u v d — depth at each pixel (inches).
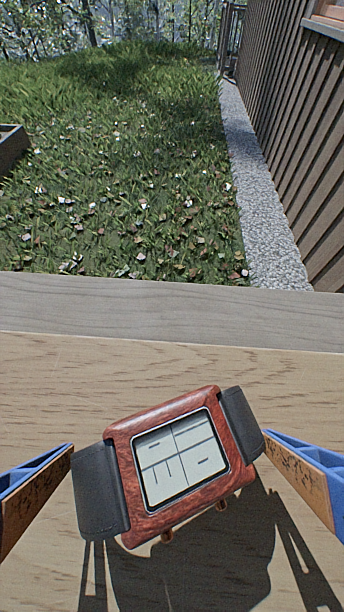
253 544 3.74
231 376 5.35
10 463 4.25
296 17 73.56
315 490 2.32
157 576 3.50
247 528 3.85
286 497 4.10
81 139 101.52
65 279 9.43
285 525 3.88
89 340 5.75
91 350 5.60
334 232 49.08
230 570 3.56
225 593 3.42
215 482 2.64
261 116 103.99
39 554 3.59
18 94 122.28
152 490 2.61
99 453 2.79
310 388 5.24
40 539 3.69
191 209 71.53
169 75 155.97
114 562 3.57
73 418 4.73
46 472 2.73
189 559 3.62
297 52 71.10
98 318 8.42
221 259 58.50
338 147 49.34
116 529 2.47
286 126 76.73
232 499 4.07
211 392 3.19
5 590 3.35
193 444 2.90
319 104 57.63
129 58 184.37
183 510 2.48
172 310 8.73
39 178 78.86
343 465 2.49
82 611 3.27
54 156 90.28
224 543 3.73
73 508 3.92
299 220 64.37
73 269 54.95
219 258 60.21
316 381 5.34
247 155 97.88
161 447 2.84
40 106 115.68
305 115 63.35
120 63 172.34
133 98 132.70
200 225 66.55
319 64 58.23
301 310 8.93
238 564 3.60
